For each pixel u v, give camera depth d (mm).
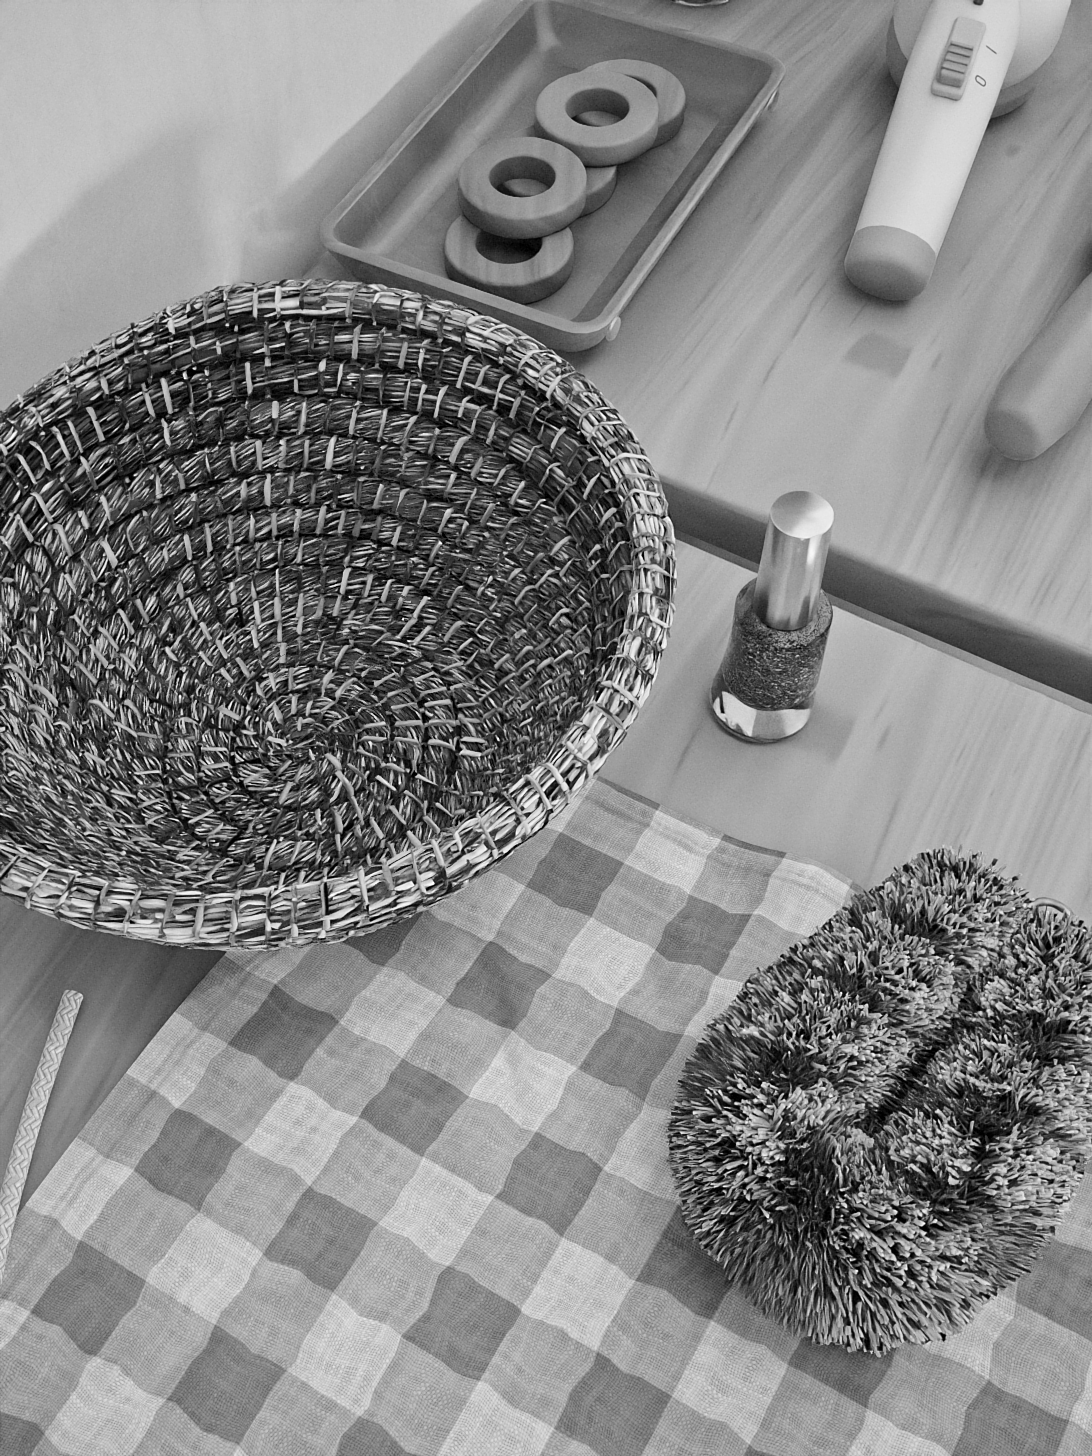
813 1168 343
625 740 464
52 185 468
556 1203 388
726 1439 358
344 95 581
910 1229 335
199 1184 391
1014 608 491
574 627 419
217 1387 365
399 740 451
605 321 531
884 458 526
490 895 435
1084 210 595
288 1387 365
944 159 549
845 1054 356
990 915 379
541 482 434
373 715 457
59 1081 407
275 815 439
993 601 492
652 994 418
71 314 499
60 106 458
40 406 434
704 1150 353
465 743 452
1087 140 618
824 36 657
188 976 423
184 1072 407
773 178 606
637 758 461
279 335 449
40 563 441
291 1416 362
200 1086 405
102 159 482
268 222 572
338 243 553
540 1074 407
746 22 663
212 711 462
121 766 449
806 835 446
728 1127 351
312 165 581
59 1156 396
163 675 468
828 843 445
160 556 466
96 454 447
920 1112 352
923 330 559
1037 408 491
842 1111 354
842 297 569
